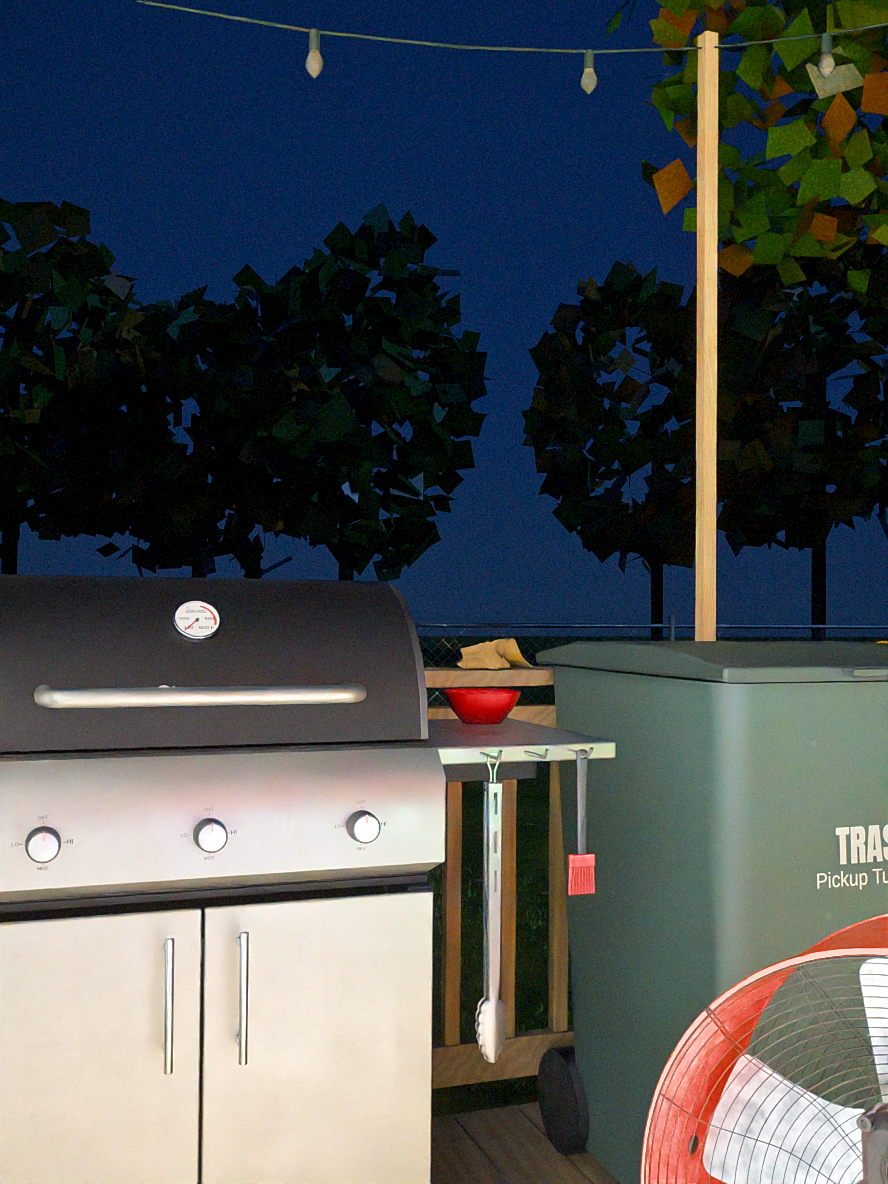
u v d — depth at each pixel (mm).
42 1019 1471
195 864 1495
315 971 1590
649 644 2035
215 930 1545
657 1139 1387
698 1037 1374
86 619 1594
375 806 1577
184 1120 1528
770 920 1840
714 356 2715
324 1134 1591
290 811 1538
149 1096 1514
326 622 1704
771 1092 1299
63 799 1442
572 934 2338
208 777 1512
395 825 1586
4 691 1504
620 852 2136
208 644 1623
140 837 1473
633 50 2660
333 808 1557
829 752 1868
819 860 1868
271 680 1625
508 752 1724
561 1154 2368
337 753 1593
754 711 1818
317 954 1591
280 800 1533
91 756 1512
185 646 1610
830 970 1882
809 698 1851
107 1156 1495
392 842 1584
